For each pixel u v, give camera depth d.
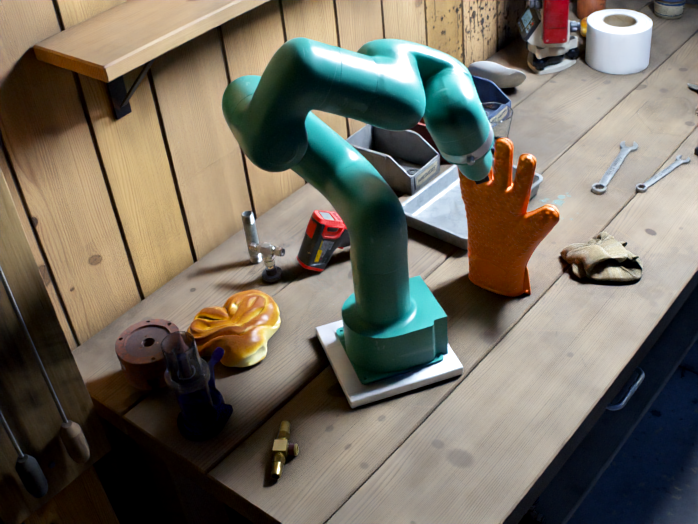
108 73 1.086
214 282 1.528
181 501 1.611
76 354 1.415
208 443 1.242
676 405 2.325
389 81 1.034
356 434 1.232
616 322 1.358
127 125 1.356
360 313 1.266
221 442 1.242
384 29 1.777
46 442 1.238
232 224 1.632
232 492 1.173
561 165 1.719
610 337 1.334
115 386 1.349
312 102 1.010
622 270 1.430
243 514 1.191
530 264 1.488
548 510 1.786
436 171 1.720
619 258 1.424
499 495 1.127
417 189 1.689
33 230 1.295
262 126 1.010
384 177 1.697
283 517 1.132
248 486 1.177
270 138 1.013
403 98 1.044
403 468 1.177
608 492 2.130
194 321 1.388
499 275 1.414
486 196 1.344
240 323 1.372
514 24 2.182
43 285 1.137
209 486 1.223
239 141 1.049
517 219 1.340
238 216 1.637
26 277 1.110
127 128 1.358
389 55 1.062
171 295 1.511
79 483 1.353
